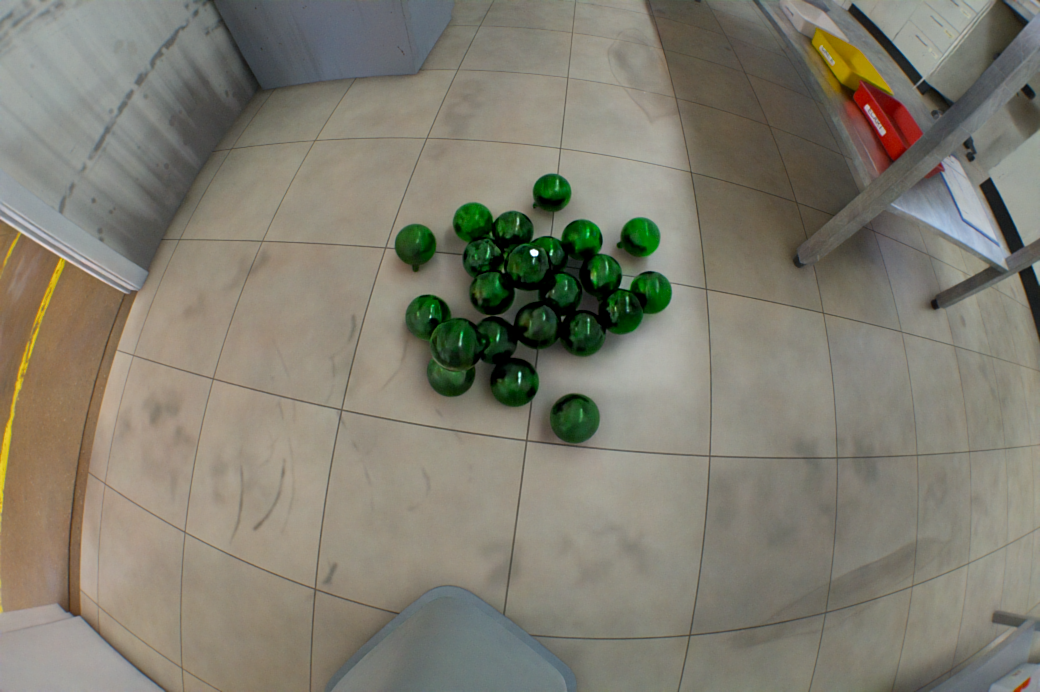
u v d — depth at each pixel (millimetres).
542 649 460
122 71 419
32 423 497
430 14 816
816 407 602
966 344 669
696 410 598
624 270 683
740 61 1016
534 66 907
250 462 539
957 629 393
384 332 629
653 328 646
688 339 641
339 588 481
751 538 523
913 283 724
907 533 504
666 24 1073
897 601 451
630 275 680
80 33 272
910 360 643
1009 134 828
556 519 536
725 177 785
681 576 504
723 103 899
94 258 491
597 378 613
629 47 978
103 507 466
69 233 411
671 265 691
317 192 734
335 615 463
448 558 510
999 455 549
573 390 605
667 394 607
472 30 987
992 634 355
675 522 535
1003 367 649
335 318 635
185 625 413
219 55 687
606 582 503
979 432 576
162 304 634
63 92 298
